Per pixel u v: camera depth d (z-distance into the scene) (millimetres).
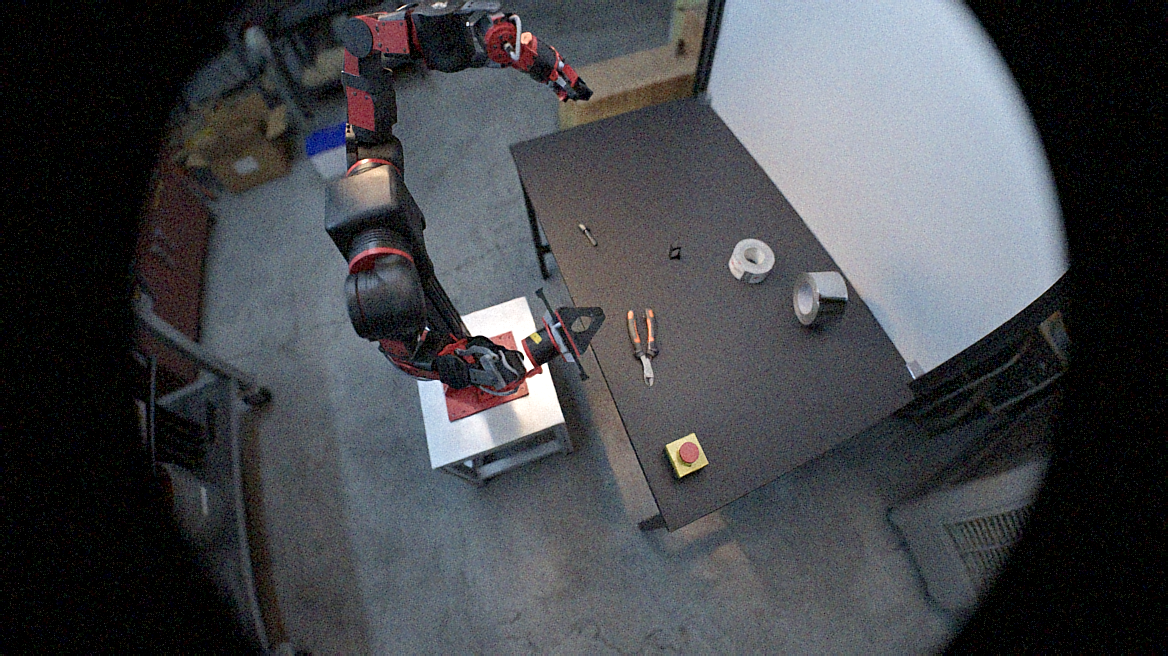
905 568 1407
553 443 1517
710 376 986
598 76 2151
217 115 2131
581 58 2870
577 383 1766
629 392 969
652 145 1353
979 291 752
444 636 1336
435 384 1273
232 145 2066
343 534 1483
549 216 1215
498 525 1512
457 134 2501
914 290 912
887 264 966
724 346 1022
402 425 1684
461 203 2238
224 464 1305
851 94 895
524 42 610
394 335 639
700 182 1276
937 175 765
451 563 1449
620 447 1644
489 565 1448
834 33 871
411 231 642
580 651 1321
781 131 1164
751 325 1048
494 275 2021
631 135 1376
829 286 953
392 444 1647
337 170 2334
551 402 1246
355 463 1609
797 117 1085
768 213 1218
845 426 926
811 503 1535
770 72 1116
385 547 1468
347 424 1683
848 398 957
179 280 1756
